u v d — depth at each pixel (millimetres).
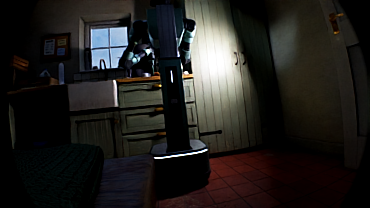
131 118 1536
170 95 1120
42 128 1832
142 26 1313
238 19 1818
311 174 1000
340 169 959
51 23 1908
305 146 1509
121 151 1495
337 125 1179
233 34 1794
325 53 1222
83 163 133
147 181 131
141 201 98
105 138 1482
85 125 1455
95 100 1447
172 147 1106
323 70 1264
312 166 1121
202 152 1096
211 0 1770
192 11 1720
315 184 864
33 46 1850
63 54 1917
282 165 1252
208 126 1681
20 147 1334
